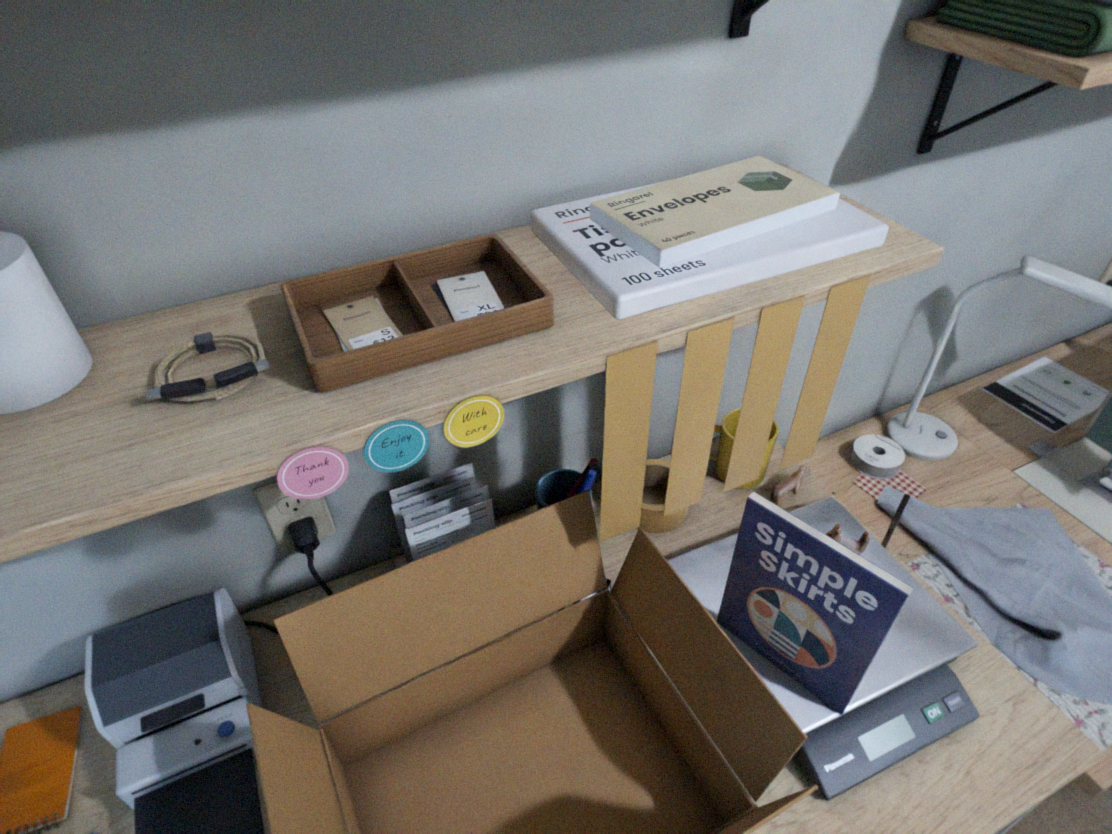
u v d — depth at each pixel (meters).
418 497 0.828
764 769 0.609
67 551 0.730
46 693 0.815
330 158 0.610
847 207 0.697
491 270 0.654
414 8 0.569
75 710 0.792
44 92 0.497
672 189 0.693
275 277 0.652
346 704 0.685
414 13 0.571
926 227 1.044
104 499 0.451
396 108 0.609
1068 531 1.105
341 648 0.665
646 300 0.591
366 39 0.567
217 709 0.734
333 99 0.583
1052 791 0.718
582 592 0.775
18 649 0.777
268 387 0.535
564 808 0.707
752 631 0.775
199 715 0.730
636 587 0.746
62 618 0.778
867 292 1.076
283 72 0.555
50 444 0.491
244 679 0.747
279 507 0.812
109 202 0.556
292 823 0.550
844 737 0.731
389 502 0.894
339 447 0.500
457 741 0.760
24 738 0.769
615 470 0.659
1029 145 1.034
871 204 0.958
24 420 0.510
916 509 1.133
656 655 0.725
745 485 1.029
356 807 0.711
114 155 0.538
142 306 0.615
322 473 0.505
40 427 0.504
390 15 0.564
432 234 0.696
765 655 0.779
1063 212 1.186
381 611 0.672
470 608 0.716
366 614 0.666
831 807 0.709
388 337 0.571
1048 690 0.911
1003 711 0.780
